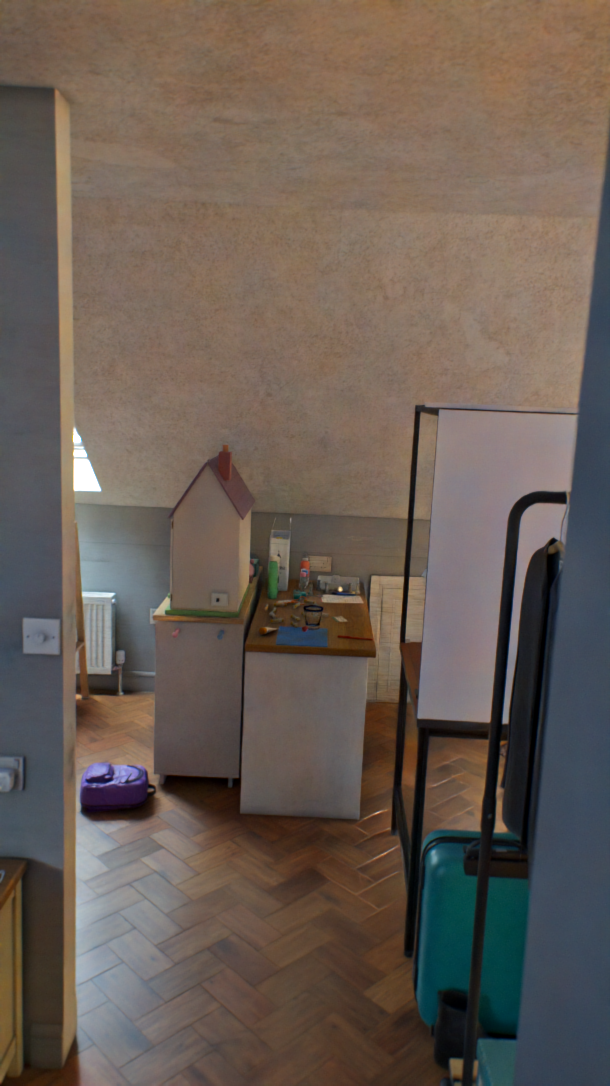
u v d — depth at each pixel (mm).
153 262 3060
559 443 2359
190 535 3555
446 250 2946
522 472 2378
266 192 2625
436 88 1684
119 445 4142
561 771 336
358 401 3735
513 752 1939
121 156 2293
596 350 317
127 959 2617
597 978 288
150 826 3393
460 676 2493
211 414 3874
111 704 4648
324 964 2631
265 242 2951
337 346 3416
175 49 1551
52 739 2055
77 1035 2314
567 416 2345
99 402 3834
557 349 3374
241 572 3728
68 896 2171
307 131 1994
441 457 2379
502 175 2311
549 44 1461
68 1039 2249
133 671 4854
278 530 4498
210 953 2658
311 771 3482
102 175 2515
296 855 3228
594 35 1420
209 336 3399
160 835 3329
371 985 2549
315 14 1382
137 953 2645
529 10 1339
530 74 1595
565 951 323
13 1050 2130
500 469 2379
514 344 3359
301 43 1497
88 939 2702
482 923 1810
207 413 3869
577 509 331
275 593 4111
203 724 3685
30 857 2112
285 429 3953
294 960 2643
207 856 3195
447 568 2436
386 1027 2387
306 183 2489
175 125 1997
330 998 2488
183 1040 2309
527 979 375
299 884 3042
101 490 4543
